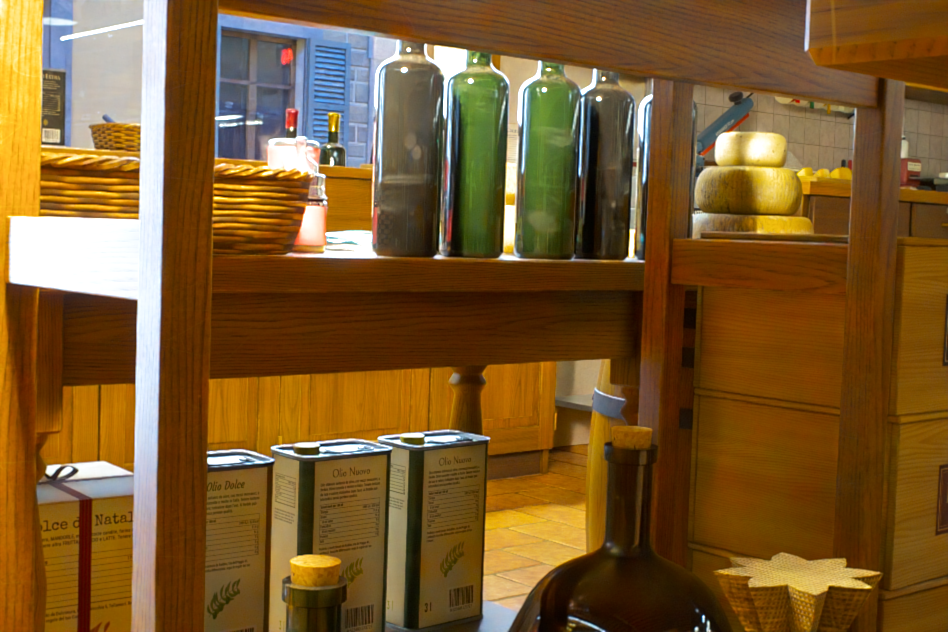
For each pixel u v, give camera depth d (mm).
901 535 1360
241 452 1685
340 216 3380
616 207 1637
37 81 1000
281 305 1365
